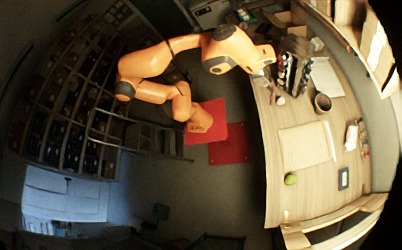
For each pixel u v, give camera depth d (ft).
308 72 1.327
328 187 1.101
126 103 9.983
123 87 1.629
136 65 1.381
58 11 3.034
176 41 1.417
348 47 0.719
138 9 8.097
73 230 9.386
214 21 7.187
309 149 1.543
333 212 0.763
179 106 2.281
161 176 6.411
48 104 5.191
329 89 1.538
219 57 1.156
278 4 2.995
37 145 4.335
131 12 8.170
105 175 7.342
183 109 2.267
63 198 5.073
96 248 3.088
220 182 4.875
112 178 7.719
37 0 1.022
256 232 3.246
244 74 6.150
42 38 3.434
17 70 2.187
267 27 2.881
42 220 6.756
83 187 6.551
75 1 3.904
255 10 3.366
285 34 2.408
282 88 2.037
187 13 8.514
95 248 3.056
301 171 1.542
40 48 3.980
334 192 0.974
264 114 2.289
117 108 9.724
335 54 1.469
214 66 1.243
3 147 2.437
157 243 4.836
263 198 3.749
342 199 0.784
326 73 1.625
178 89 2.370
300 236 0.735
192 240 4.240
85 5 6.209
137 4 7.659
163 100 2.268
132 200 6.734
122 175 7.956
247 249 3.026
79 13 6.593
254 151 4.658
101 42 9.099
